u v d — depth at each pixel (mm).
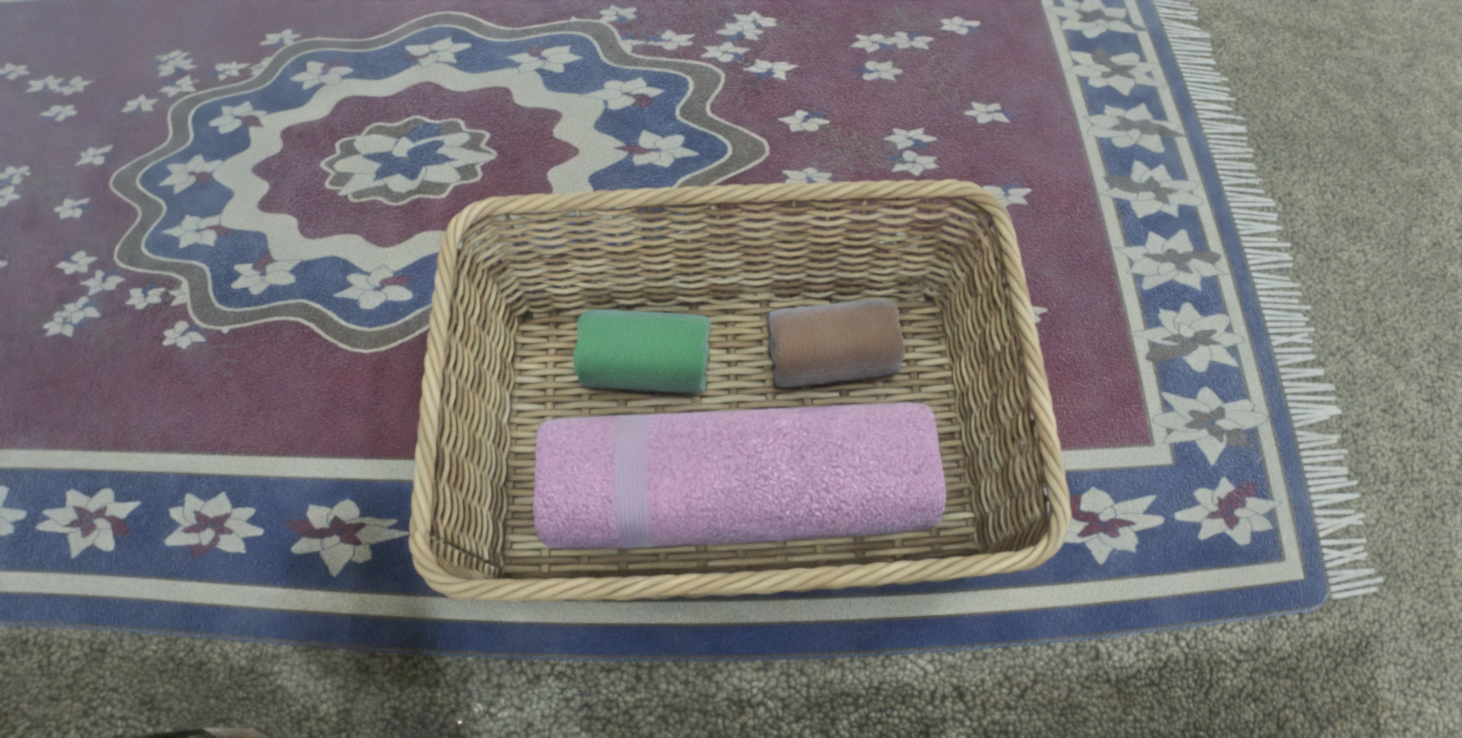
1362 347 637
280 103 710
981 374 550
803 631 529
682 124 703
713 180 678
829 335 553
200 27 756
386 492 559
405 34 747
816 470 485
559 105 709
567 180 675
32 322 606
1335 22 818
